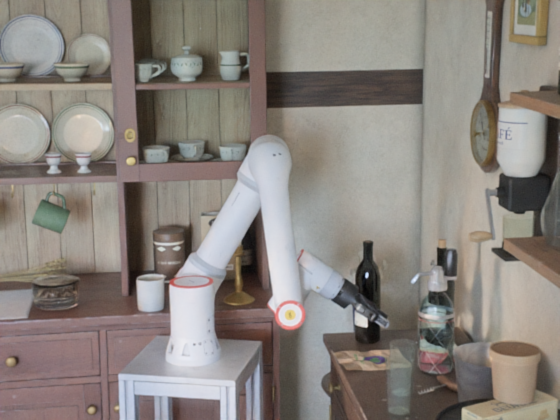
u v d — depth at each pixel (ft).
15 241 11.331
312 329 12.070
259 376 9.598
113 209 11.396
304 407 12.260
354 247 11.927
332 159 11.675
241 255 10.285
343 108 11.569
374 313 9.327
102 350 10.112
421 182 11.839
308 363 12.151
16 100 11.026
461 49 10.157
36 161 11.180
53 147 11.172
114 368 10.166
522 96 6.656
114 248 11.488
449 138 10.657
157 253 10.942
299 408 12.254
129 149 10.257
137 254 11.536
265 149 8.952
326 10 11.318
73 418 10.222
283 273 9.013
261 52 10.227
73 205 11.330
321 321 12.064
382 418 8.212
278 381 10.420
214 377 8.769
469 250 10.110
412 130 11.726
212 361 9.106
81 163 10.498
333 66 11.456
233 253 9.524
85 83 10.186
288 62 11.381
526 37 8.208
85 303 10.404
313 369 12.175
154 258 11.008
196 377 8.774
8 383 10.058
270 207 8.892
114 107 10.221
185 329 9.022
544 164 7.925
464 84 10.091
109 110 11.166
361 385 8.888
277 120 11.499
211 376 8.792
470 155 9.970
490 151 9.046
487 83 9.176
